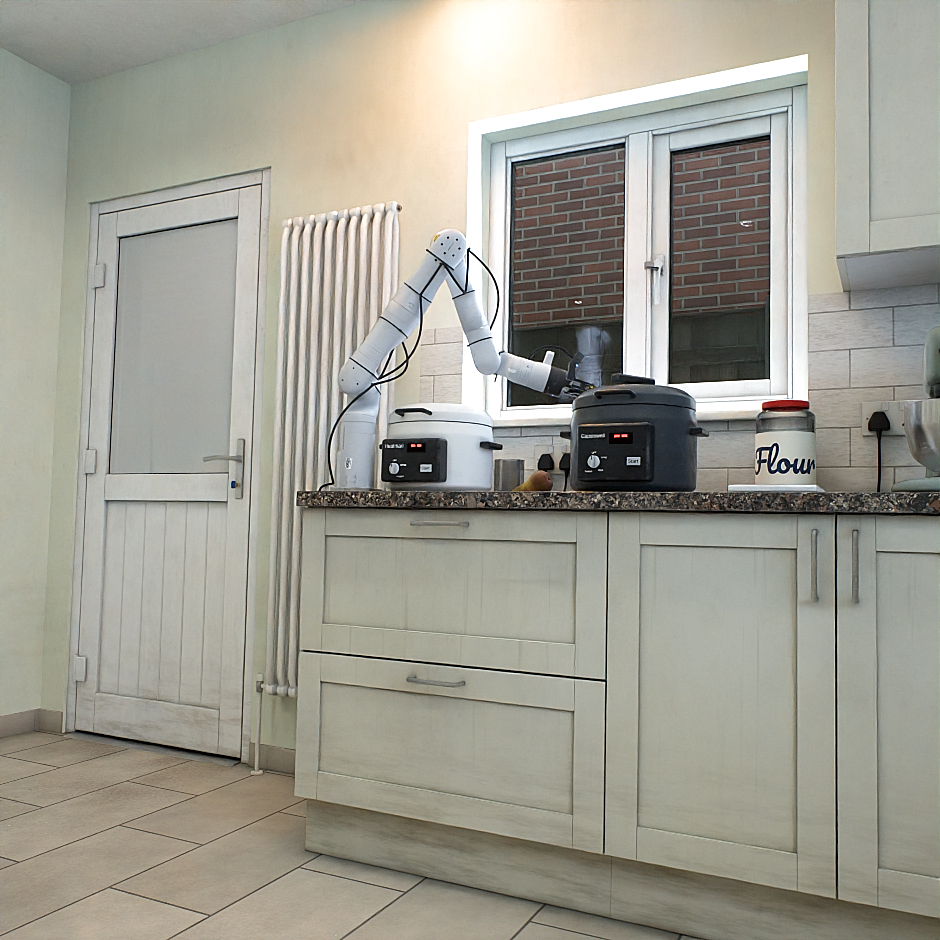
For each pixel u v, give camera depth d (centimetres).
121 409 338.9
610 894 187.1
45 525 346.7
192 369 324.1
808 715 167.1
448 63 280.5
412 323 227.2
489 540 199.5
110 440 340.2
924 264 199.8
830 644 166.2
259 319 309.4
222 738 304.9
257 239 312.1
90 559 338.6
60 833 230.4
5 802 254.3
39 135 345.4
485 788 196.1
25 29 318.3
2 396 330.4
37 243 344.3
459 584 202.1
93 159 350.3
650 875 183.7
